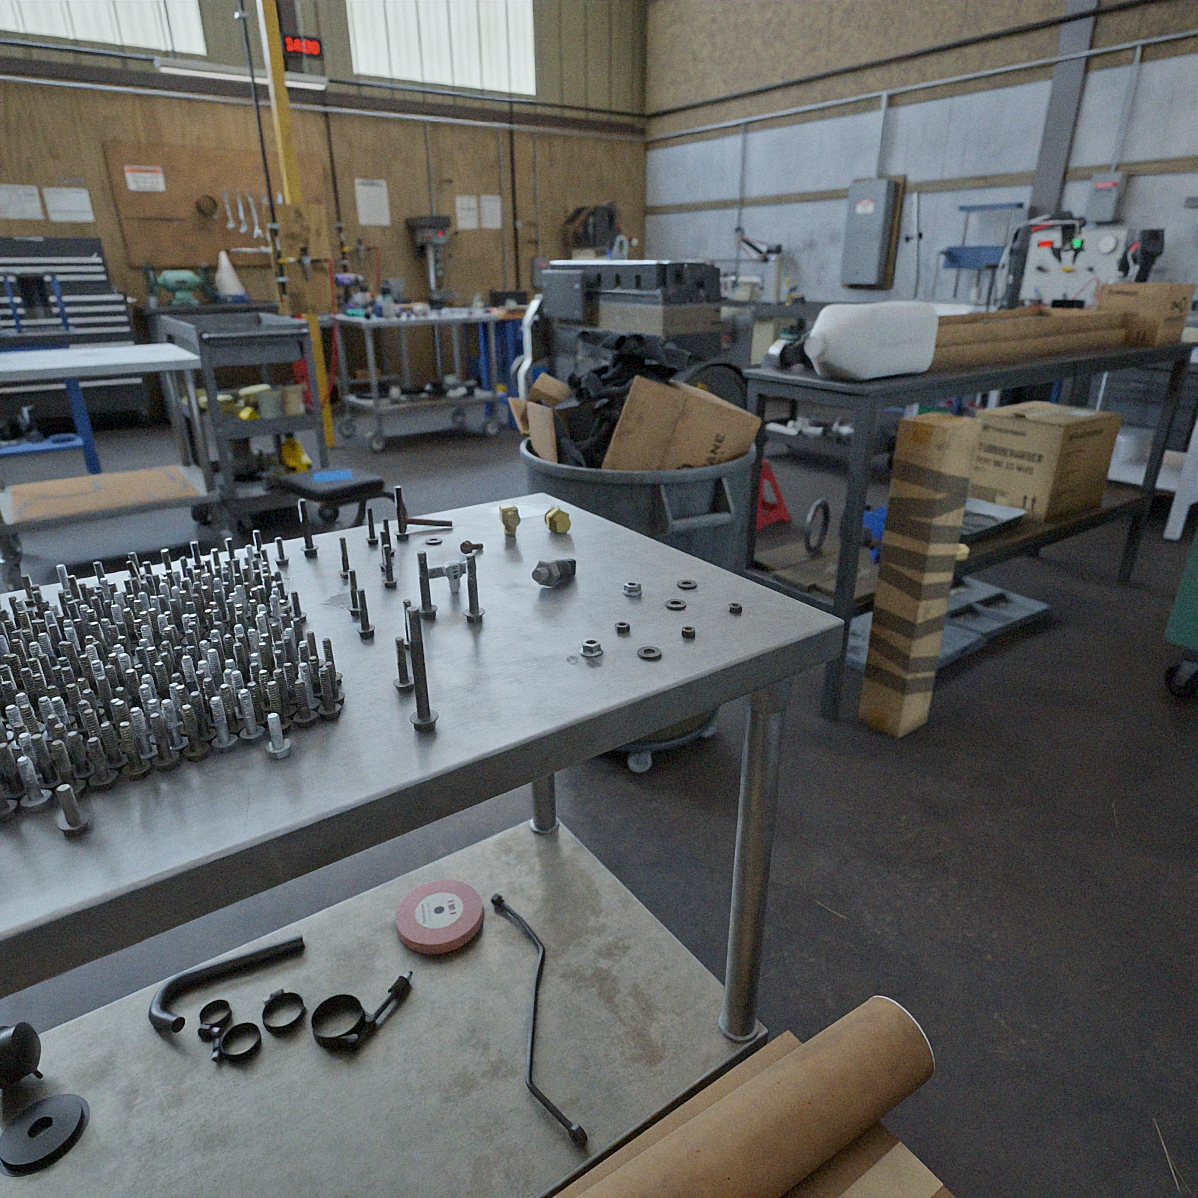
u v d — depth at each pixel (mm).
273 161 6617
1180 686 2343
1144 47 4821
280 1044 998
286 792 533
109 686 601
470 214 7721
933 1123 1199
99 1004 1402
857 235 6556
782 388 2103
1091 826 1821
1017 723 2225
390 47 7051
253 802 524
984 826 1823
